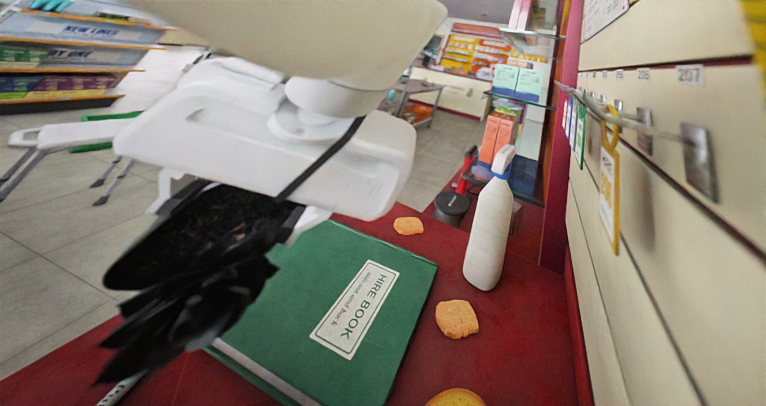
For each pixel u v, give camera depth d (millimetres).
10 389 209
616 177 167
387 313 308
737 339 92
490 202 433
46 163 1357
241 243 147
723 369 96
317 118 178
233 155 158
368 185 174
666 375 127
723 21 125
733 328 94
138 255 151
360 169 176
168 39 6066
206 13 54
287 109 176
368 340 277
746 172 99
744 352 89
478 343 307
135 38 2407
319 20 70
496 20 6740
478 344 306
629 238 192
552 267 465
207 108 159
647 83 203
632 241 187
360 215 171
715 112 121
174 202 156
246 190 180
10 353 649
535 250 735
